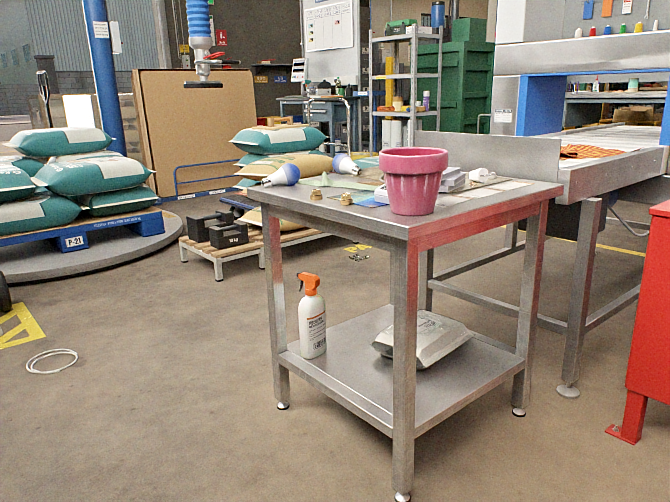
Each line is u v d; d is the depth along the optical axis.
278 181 1.408
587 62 1.929
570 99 4.349
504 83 2.204
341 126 7.203
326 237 3.458
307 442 1.462
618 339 1.990
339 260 2.991
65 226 2.993
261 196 1.372
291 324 2.196
